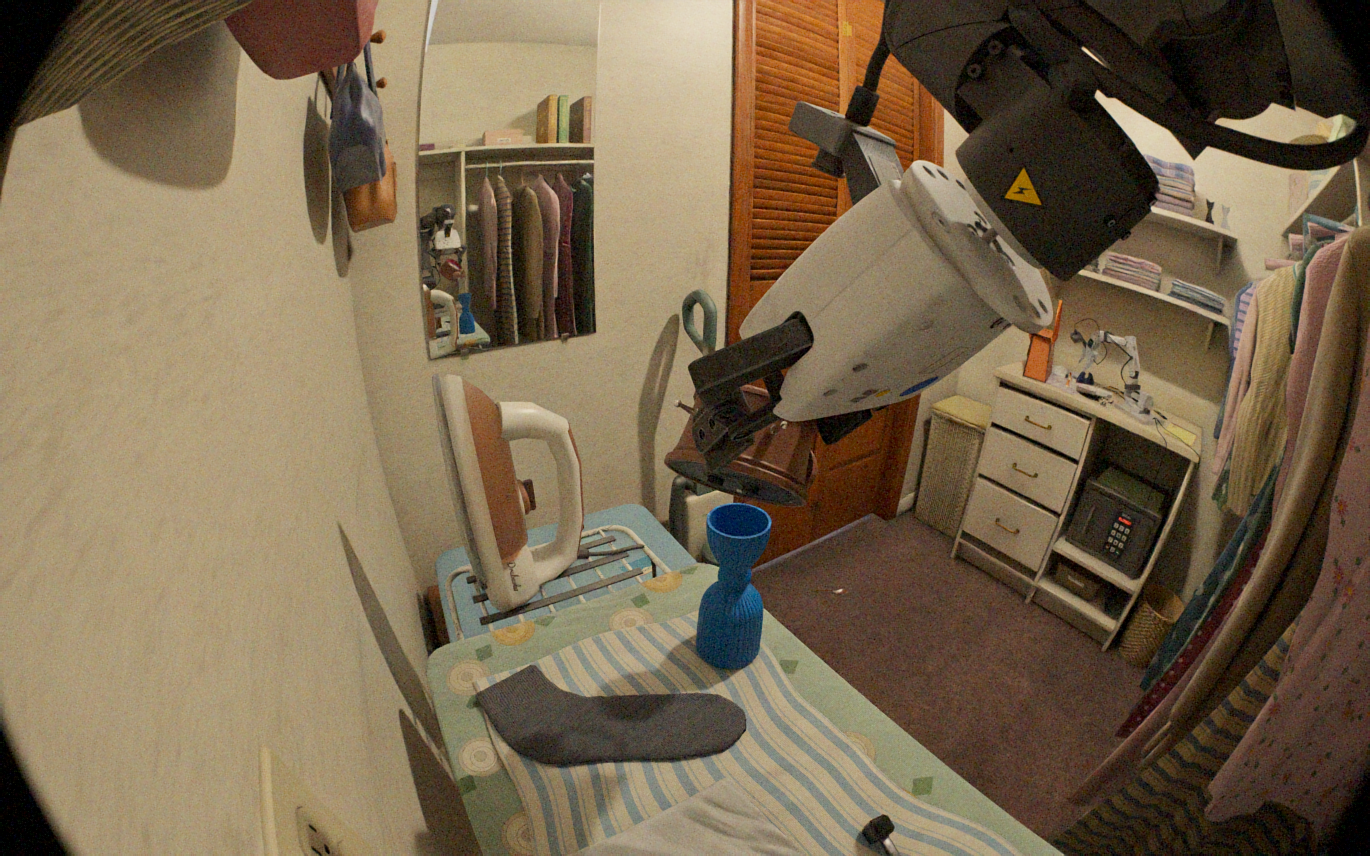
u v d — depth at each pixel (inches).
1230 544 18.65
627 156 41.19
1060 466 57.75
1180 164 35.20
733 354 7.03
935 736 46.50
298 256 15.05
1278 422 20.13
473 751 13.13
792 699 15.96
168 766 2.10
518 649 17.75
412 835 9.93
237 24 3.14
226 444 7.20
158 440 4.28
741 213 49.23
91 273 2.20
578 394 47.56
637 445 53.41
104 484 2.63
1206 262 40.72
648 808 11.95
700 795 11.56
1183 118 2.20
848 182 7.21
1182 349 48.21
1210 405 45.05
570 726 14.34
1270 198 26.00
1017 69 3.88
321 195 19.48
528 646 17.96
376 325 34.65
